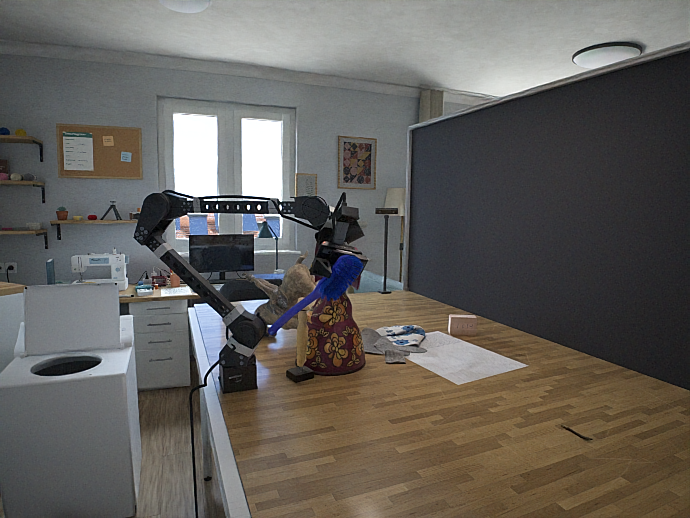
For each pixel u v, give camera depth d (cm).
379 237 430.9
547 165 152.3
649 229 119.3
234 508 66.1
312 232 404.5
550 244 152.5
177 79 346.0
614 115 127.6
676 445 83.6
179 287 334.9
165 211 104.0
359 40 302.3
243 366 108.4
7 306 225.7
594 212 135.6
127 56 327.2
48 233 325.0
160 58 335.0
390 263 439.0
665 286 115.6
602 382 116.3
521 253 165.5
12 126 307.6
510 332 164.6
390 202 400.4
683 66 108.4
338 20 269.4
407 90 419.5
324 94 392.8
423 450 83.1
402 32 286.6
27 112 310.1
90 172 329.9
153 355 306.4
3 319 224.0
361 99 406.6
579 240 141.2
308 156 394.4
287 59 344.2
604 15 248.6
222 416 96.0
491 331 165.8
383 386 113.4
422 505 67.2
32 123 312.2
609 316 131.8
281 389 110.5
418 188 232.6
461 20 265.1
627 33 272.4
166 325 307.4
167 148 355.2
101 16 261.0
